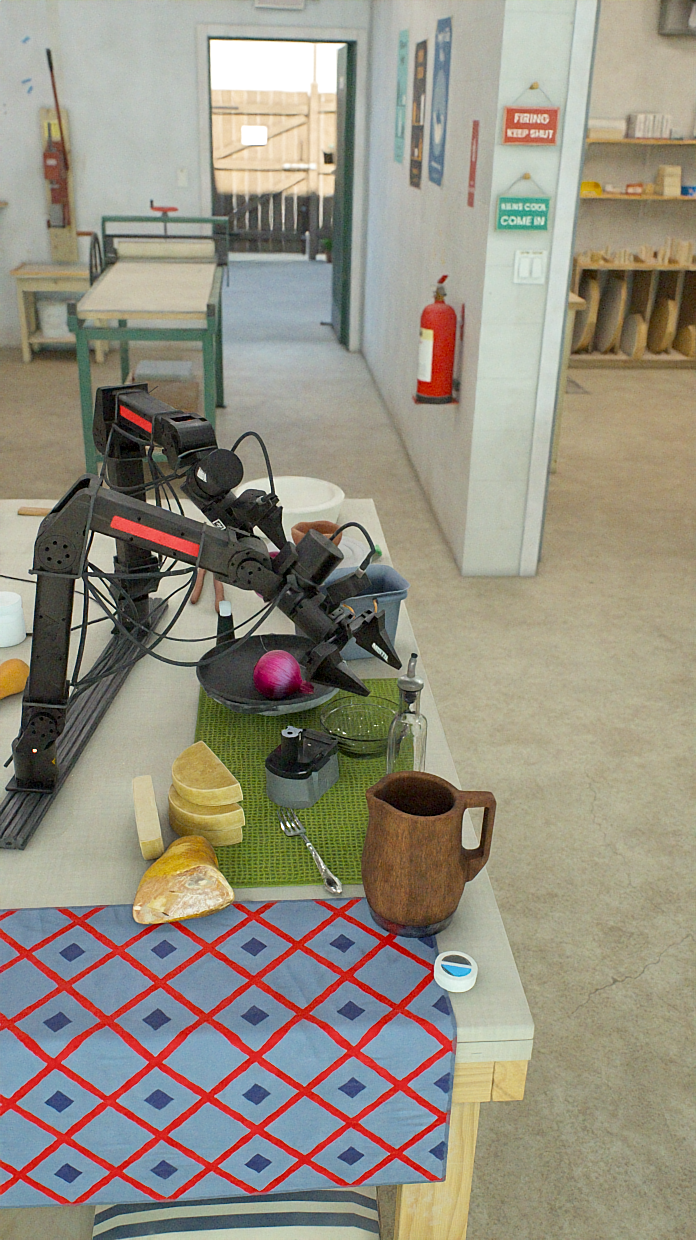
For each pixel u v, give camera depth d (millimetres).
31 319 7927
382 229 6954
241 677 1866
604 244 8112
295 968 1295
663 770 3168
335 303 8901
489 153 3840
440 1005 1246
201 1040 1194
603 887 2687
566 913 2598
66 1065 1191
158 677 1934
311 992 1261
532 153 3774
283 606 1516
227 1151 1263
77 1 7196
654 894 2668
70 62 7342
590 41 3629
